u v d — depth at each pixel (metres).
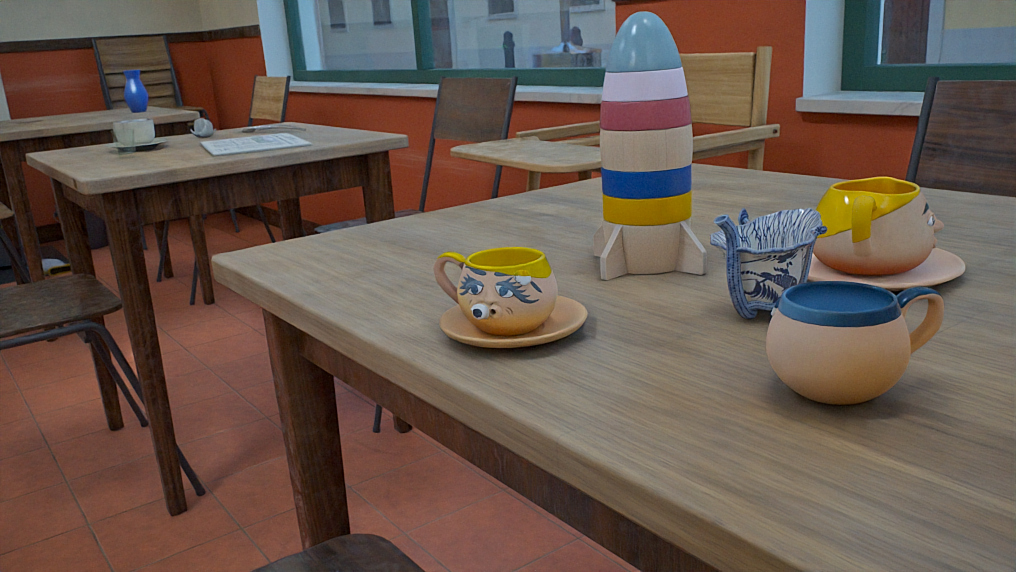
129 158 1.897
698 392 0.521
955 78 1.789
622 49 0.728
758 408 0.494
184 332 3.098
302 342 0.924
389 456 2.077
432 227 1.016
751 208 1.001
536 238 0.929
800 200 1.025
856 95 1.874
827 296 0.523
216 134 2.301
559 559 1.631
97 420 2.399
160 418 1.810
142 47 4.756
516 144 1.800
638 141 0.730
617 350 0.596
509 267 0.600
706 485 0.417
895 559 0.352
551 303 0.618
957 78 1.786
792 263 0.616
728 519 0.388
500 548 1.678
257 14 4.355
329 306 0.740
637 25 0.724
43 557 1.756
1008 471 0.412
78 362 2.867
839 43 1.969
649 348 0.596
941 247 0.791
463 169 3.122
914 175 1.429
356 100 3.684
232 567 1.677
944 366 0.534
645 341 0.609
